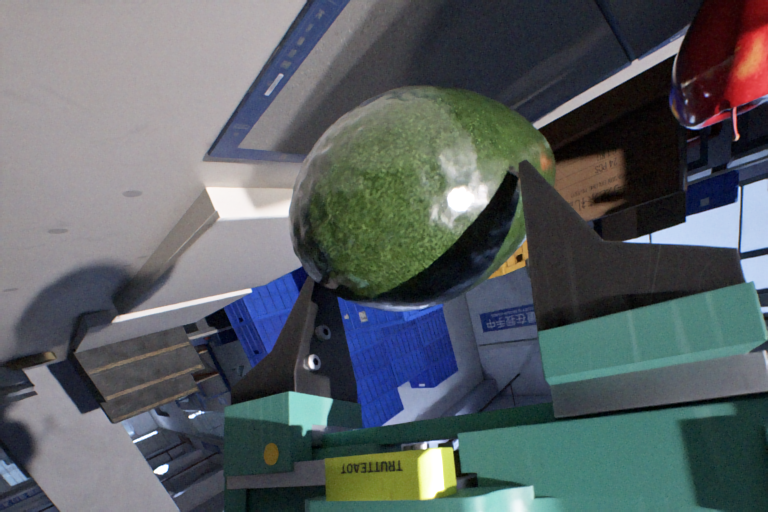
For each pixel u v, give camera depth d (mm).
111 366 1181
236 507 135
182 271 436
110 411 1347
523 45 220
